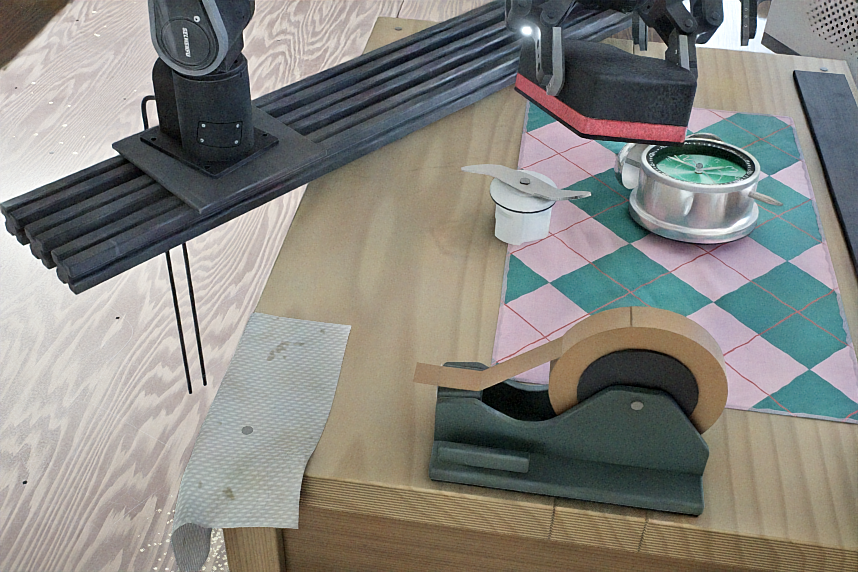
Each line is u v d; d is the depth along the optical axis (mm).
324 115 973
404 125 998
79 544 1567
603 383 638
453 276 839
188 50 806
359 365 755
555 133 1017
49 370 1854
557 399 656
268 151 909
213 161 885
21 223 836
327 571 779
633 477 663
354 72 1041
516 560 735
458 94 1033
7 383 1826
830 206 936
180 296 2025
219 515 675
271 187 908
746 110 1069
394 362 759
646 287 834
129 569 1536
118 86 2665
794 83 1118
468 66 1059
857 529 654
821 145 1007
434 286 829
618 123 597
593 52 656
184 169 883
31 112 2549
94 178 878
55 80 2678
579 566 729
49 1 3045
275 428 703
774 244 886
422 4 3115
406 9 3084
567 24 1146
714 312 813
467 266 850
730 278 847
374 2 3115
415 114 999
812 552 651
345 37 2926
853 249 876
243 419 709
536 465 668
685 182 841
